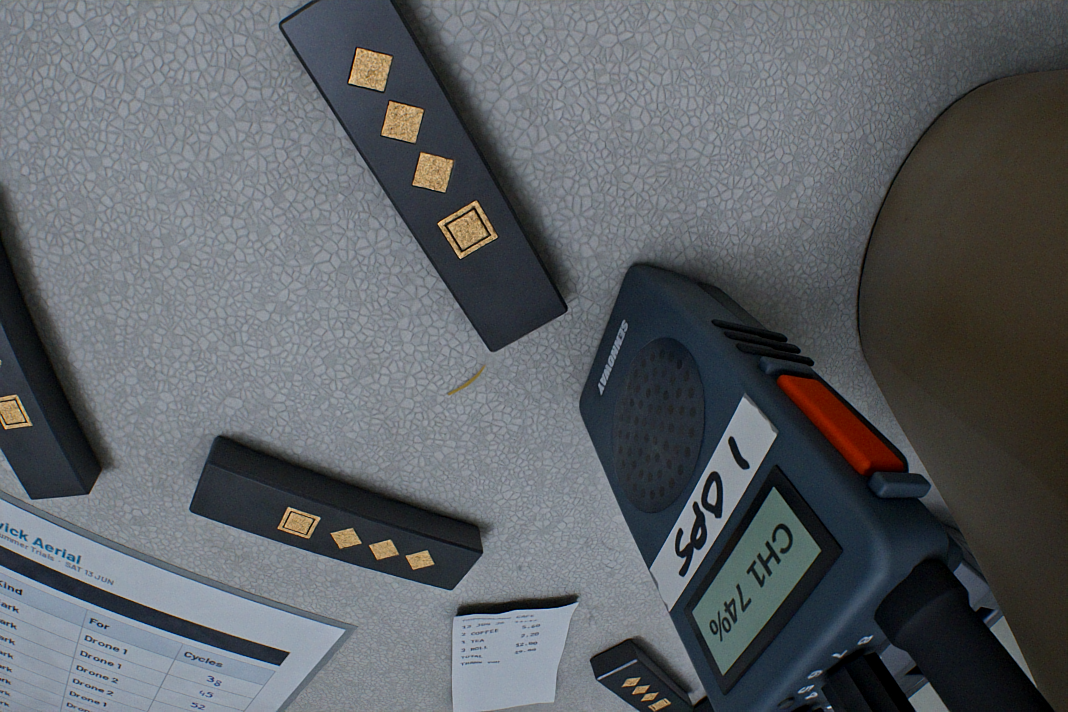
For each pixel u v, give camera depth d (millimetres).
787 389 111
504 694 281
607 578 250
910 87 161
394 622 236
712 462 119
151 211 132
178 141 126
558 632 262
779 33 145
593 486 218
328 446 182
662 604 273
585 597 254
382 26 113
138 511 178
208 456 161
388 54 117
